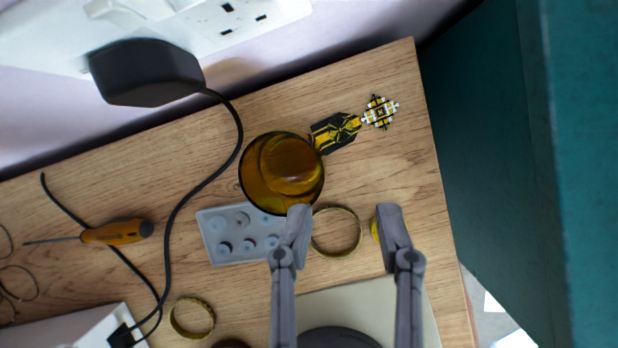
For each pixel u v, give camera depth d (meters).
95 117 0.250
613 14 0.149
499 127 0.239
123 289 0.361
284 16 0.147
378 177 0.286
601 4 0.148
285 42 0.213
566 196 0.176
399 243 0.107
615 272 0.186
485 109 0.252
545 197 0.191
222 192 0.309
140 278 0.353
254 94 0.277
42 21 0.092
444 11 0.270
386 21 0.242
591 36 0.152
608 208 0.176
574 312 0.198
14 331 0.371
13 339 0.346
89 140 0.339
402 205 0.291
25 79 0.143
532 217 0.228
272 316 0.087
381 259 0.311
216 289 0.346
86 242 0.317
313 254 0.318
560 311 0.209
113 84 0.121
